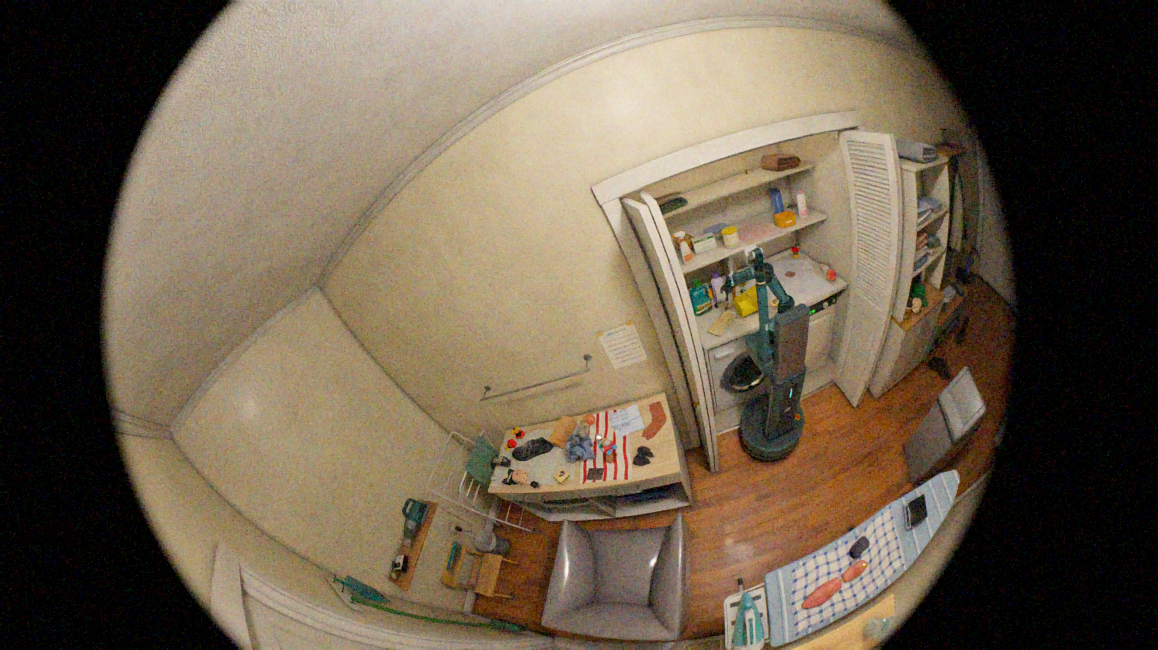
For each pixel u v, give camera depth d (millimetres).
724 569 953
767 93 594
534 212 1070
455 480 1994
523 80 724
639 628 565
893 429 721
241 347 770
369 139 531
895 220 466
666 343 1330
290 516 671
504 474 1590
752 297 1482
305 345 1244
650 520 1552
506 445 1793
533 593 1338
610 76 715
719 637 516
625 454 1325
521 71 646
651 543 1082
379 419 1614
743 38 465
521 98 801
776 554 818
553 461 1517
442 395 1858
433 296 1369
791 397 1101
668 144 839
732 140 755
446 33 296
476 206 1077
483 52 439
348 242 1212
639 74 692
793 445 1224
